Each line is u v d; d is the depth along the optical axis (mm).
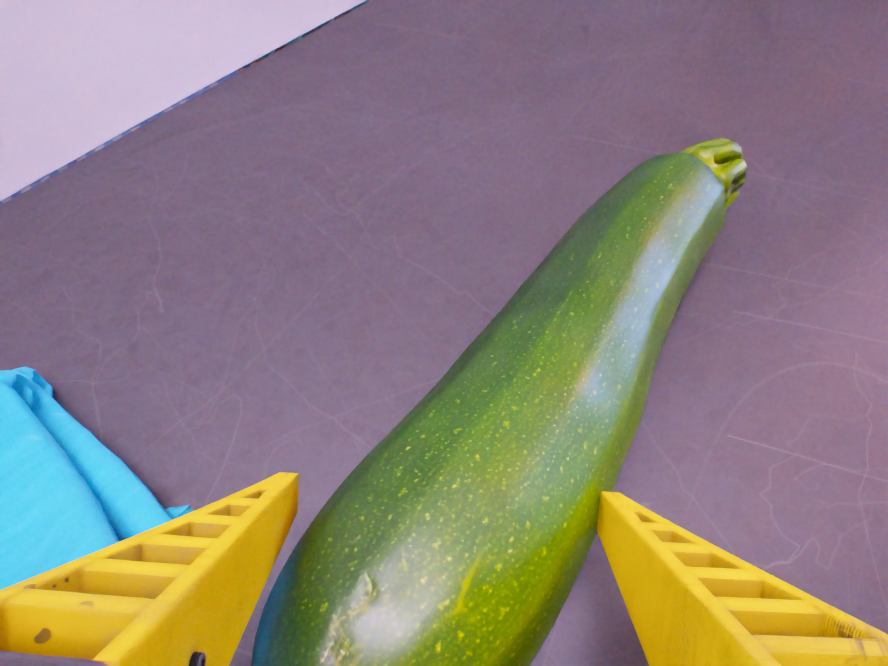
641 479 166
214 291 214
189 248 227
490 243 218
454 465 116
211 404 188
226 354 198
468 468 116
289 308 208
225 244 227
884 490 160
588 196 228
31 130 242
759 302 196
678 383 182
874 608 144
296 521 166
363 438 178
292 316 205
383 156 249
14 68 226
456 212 228
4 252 232
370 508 114
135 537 88
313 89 279
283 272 217
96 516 148
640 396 147
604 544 123
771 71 265
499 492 114
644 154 240
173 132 268
